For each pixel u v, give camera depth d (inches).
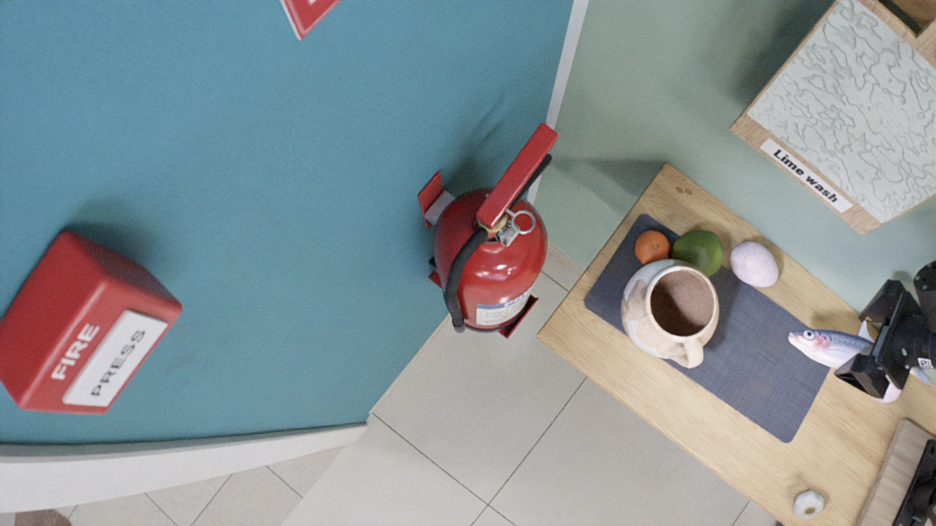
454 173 32.85
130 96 10.41
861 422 33.43
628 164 40.98
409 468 64.74
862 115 19.71
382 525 63.33
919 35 15.12
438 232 30.45
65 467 14.94
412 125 23.51
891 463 32.10
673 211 36.48
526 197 59.49
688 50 27.56
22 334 10.14
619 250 35.80
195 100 12.16
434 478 64.50
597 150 42.35
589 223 54.73
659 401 33.97
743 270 33.87
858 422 33.44
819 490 32.58
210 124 13.13
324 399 41.47
